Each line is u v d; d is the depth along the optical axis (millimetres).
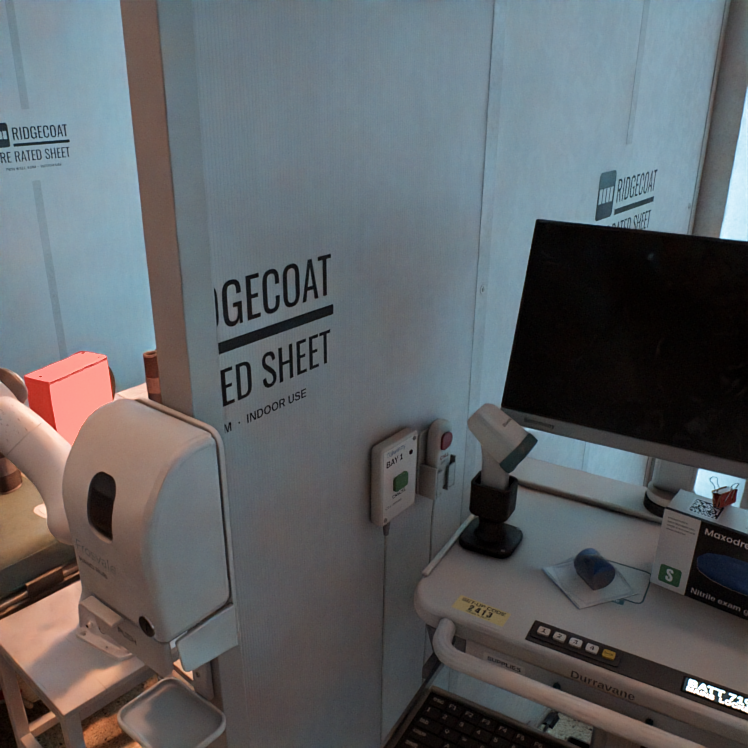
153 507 685
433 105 956
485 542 1119
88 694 1523
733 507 1001
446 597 1018
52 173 3125
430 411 1151
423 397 1124
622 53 1389
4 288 3088
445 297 1100
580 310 1076
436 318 1095
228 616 806
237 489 845
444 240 1058
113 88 3244
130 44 646
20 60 2898
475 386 1247
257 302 795
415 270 1020
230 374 790
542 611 991
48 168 3105
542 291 1103
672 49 1597
